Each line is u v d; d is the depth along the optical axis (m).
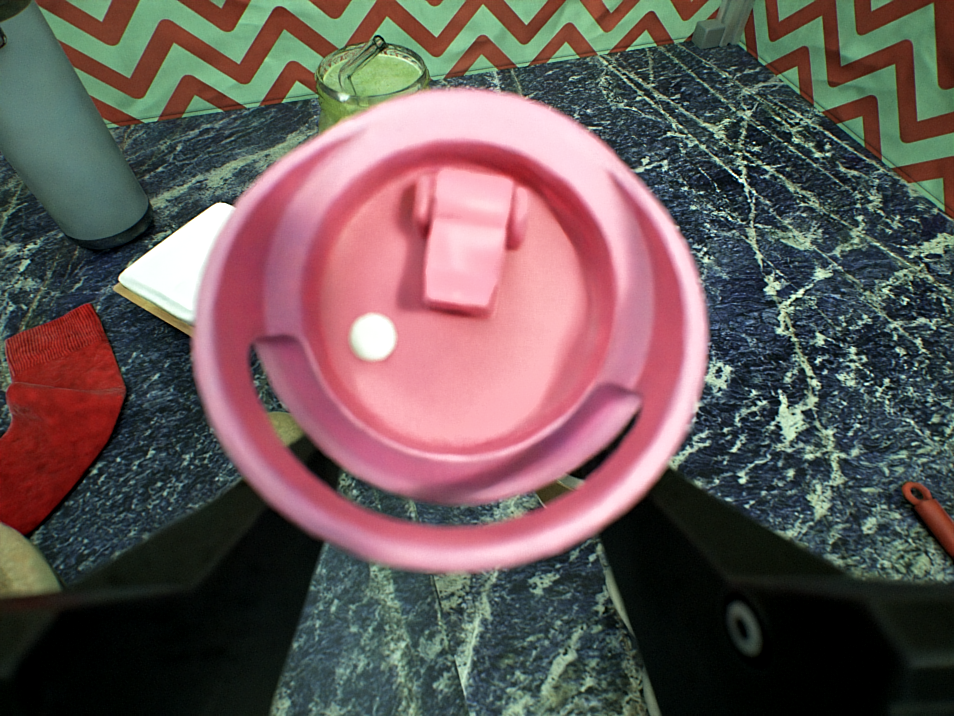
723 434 0.425
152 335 0.477
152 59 0.616
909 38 0.574
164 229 0.555
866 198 0.591
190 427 0.425
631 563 0.099
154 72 0.626
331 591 0.356
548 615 0.349
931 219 0.572
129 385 0.447
